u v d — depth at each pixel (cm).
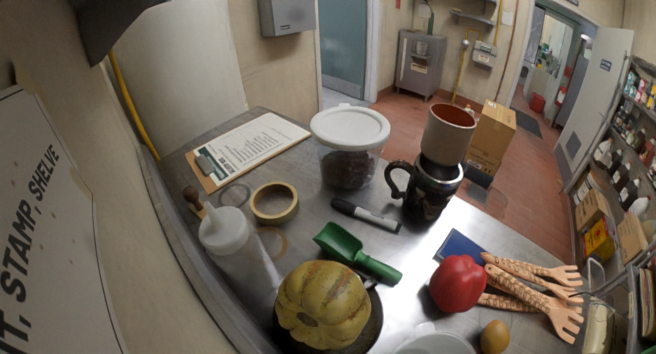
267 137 58.7
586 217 83.5
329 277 17.1
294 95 169.8
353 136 37.1
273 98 155.7
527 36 146.2
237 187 45.8
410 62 255.2
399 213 38.8
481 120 132.9
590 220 77.8
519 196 146.4
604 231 57.8
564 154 156.4
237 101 80.9
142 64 47.2
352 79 272.8
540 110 282.9
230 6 93.7
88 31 17.0
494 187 157.2
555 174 162.5
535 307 18.9
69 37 10.8
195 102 64.3
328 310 15.2
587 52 211.1
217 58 63.0
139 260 13.2
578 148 123.7
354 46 238.5
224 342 16.6
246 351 17.0
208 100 67.5
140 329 6.9
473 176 160.7
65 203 5.8
